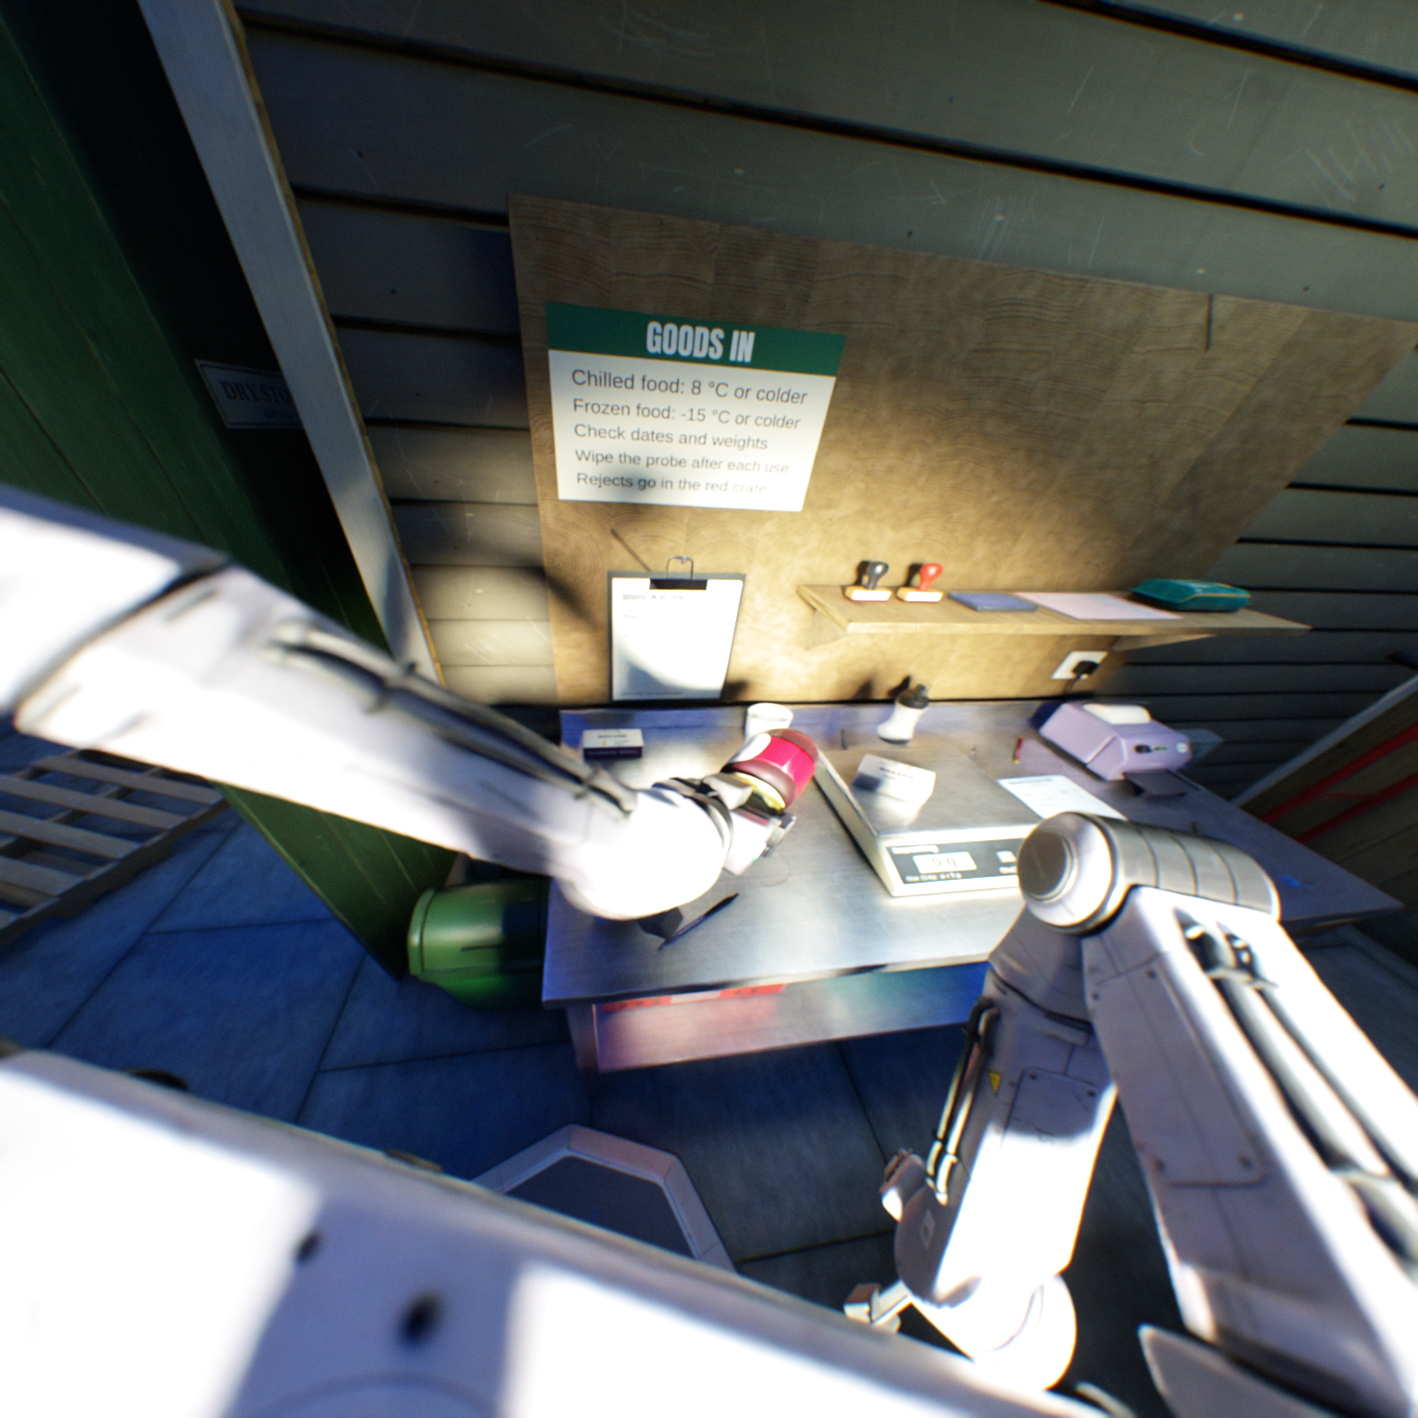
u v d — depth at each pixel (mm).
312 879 897
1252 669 1239
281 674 134
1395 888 1559
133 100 533
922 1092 1144
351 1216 118
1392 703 1418
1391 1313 129
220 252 648
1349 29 507
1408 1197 150
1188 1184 182
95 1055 1104
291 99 454
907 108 506
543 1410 97
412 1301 106
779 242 541
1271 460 803
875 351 625
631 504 720
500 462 688
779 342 605
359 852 1049
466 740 171
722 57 468
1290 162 573
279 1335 103
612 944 594
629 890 228
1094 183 570
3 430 439
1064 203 573
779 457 700
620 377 609
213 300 641
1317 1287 140
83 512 131
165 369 582
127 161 530
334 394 603
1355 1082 178
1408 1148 161
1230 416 743
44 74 456
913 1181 396
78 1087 138
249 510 718
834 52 475
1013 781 943
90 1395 95
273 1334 103
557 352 584
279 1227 116
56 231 470
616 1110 1076
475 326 582
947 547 840
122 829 1678
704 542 777
